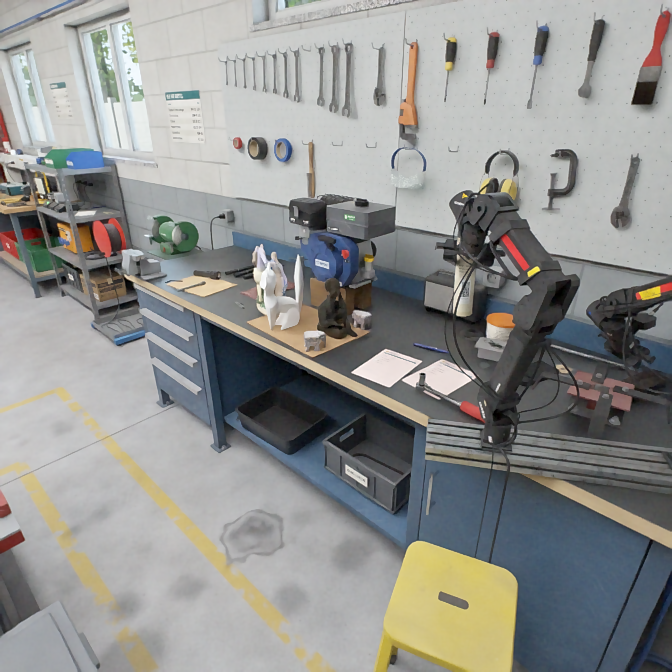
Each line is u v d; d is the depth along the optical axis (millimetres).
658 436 1197
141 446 2544
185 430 2672
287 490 2240
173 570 1849
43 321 4108
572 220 1536
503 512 1265
